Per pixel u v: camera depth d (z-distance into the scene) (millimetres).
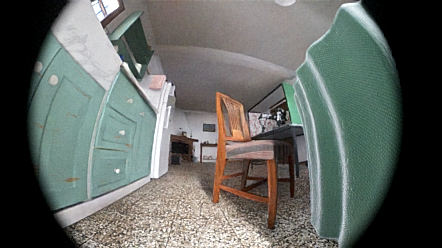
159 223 391
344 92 185
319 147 286
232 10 1323
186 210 576
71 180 198
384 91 71
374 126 103
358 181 119
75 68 217
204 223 446
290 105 1520
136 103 802
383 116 78
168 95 1577
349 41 133
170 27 1583
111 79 460
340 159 208
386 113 70
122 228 266
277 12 1228
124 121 641
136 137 823
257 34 1718
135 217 383
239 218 490
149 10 1194
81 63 240
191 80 3200
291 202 577
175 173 1811
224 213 558
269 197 417
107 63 399
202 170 2374
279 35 1650
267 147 497
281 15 1260
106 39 336
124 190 594
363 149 126
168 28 1597
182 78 3096
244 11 1320
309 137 391
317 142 300
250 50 2113
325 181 238
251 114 2963
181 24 1552
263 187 1029
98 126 404
